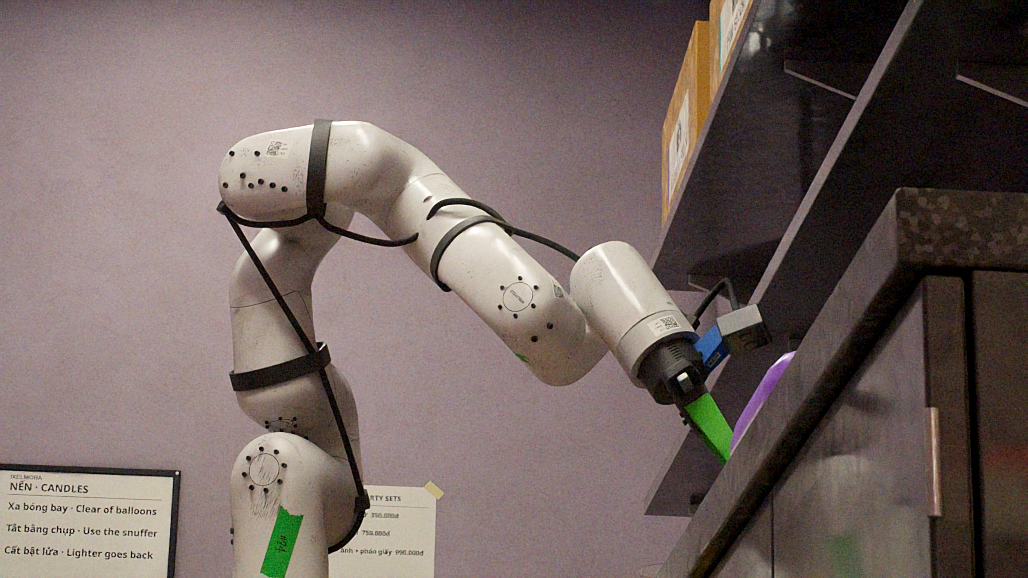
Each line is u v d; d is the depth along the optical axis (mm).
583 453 4477
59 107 4607
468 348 4522
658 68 4727
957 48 1970
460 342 4524
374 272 4554
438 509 4423
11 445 4399
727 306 4454
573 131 4673
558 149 4659
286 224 2516
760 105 2898
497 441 4471
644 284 2369
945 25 1930
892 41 1988
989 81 1988
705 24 3207
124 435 4421
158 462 4410
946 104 2074
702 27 3205
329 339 4507
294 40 4687
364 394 4479
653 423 4505
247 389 2540
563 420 4493
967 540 999
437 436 4465
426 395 4488
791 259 2437
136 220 4549
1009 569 995
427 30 4714
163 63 4651
